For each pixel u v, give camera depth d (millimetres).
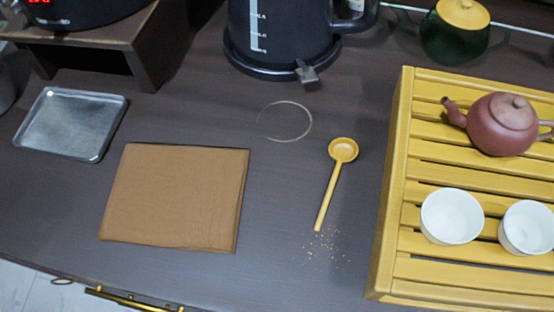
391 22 700
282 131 587
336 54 643
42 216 522
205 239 498
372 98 615
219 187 533
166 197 526
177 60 658
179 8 631
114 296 577
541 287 405
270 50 586
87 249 500
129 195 527
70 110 607
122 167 550
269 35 563
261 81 633
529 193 463
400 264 425
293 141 578
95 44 515
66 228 514
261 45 581
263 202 533
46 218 521
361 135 582
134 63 560
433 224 441
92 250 499
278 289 477
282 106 609
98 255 496
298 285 479
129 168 549
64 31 516
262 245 504
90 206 530
